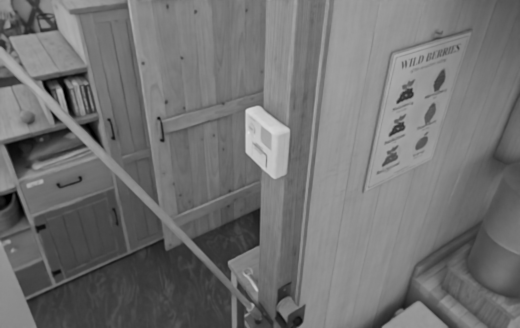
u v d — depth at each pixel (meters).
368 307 1.612
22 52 2.197
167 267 2.806
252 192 3.109
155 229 2.893
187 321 2.492
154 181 2.690
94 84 2.168
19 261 2.411
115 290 2.655
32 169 2.259
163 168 2.546
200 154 2.662
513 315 1.441
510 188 1.335
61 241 2.510
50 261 2.527
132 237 2.802
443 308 1.623
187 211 2.828
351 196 1.154
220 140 2.703
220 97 2.538
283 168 0.878
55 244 2.496
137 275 2.750
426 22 0.972
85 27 2.016
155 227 2.884
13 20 4.862
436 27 1.004
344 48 0.855
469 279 1.550
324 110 0.912
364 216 1.253
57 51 2.226
